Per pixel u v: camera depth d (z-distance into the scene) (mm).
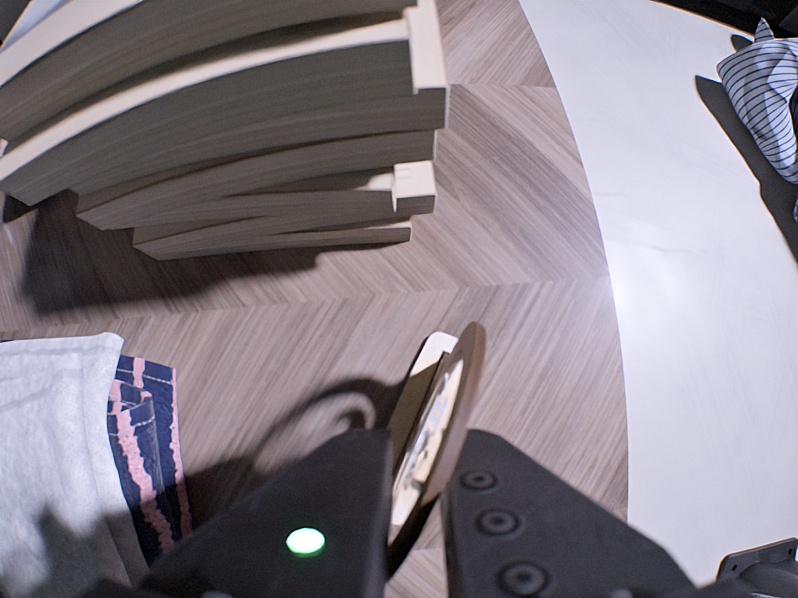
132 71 68
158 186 111
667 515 164
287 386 176
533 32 221
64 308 182
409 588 158
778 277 191
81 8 54
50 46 52
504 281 186
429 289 185
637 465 170
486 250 189
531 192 195
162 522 133
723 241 195
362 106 93
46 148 70
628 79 217
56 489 115
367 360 179
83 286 184
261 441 171
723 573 150
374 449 90
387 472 86
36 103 66
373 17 68
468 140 201
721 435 172
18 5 786
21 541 107
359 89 80
